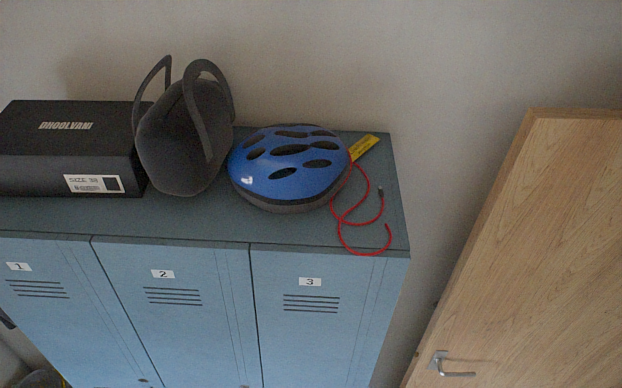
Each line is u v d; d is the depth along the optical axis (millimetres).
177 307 963
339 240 820
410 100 1016
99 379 1287
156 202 888
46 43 963
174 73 999
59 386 2090
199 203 888
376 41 919
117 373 1247
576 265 1091
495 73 956
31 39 958
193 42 943
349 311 936
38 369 2288
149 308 973
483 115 1034
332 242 816
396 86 992
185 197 900
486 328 1327
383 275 835
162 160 800
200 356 1137
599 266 1092
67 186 872
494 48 916
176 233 827
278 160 815
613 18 859
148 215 861
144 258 838
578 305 1224
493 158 1125
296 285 876
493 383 1620
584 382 1599
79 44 961
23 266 879
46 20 925
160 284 900
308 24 901
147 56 972
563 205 939
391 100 1019
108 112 920
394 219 862
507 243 1034
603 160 848
